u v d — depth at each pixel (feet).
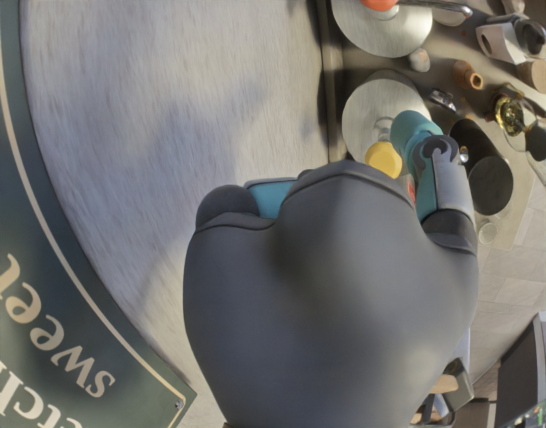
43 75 0.205
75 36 0.235
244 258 0.200
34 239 0.220
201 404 0.716
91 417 0.278
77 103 0.289
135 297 0.472
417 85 1.398
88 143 0.331
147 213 0.488
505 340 5.142
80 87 0.285
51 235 0.251
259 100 0.821
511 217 1.412
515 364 4.314
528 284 3.934
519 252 3.836
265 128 0.887
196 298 0.203
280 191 0.298
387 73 1.239
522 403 2.838
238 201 0.267
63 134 0.278
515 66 0.851
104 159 0.370
